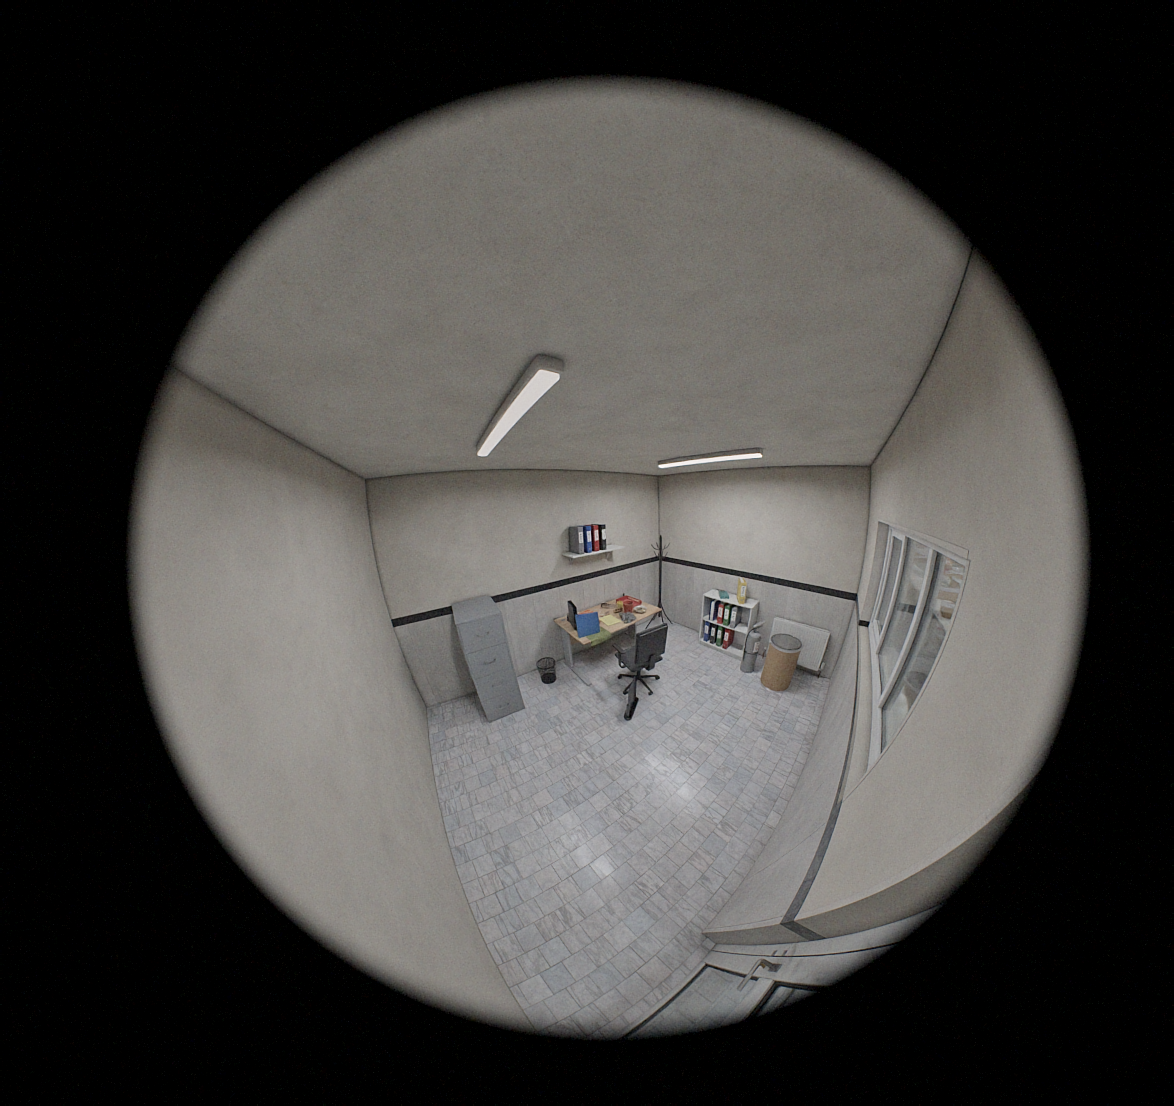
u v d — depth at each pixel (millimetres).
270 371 194
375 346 347
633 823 1249
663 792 1496
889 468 972
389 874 297
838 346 393
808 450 1655
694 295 360
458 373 612
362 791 512
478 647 2122
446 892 476
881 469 1219
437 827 934
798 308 317
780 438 1451
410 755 1228
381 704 1151
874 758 489
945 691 199
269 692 291
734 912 390
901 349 275
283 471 503
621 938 435
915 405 437
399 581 2063
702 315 426
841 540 2170
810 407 852
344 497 1211
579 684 2984
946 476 304
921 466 476
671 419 1283
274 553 459
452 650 2502
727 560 3500
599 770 1756
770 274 250
